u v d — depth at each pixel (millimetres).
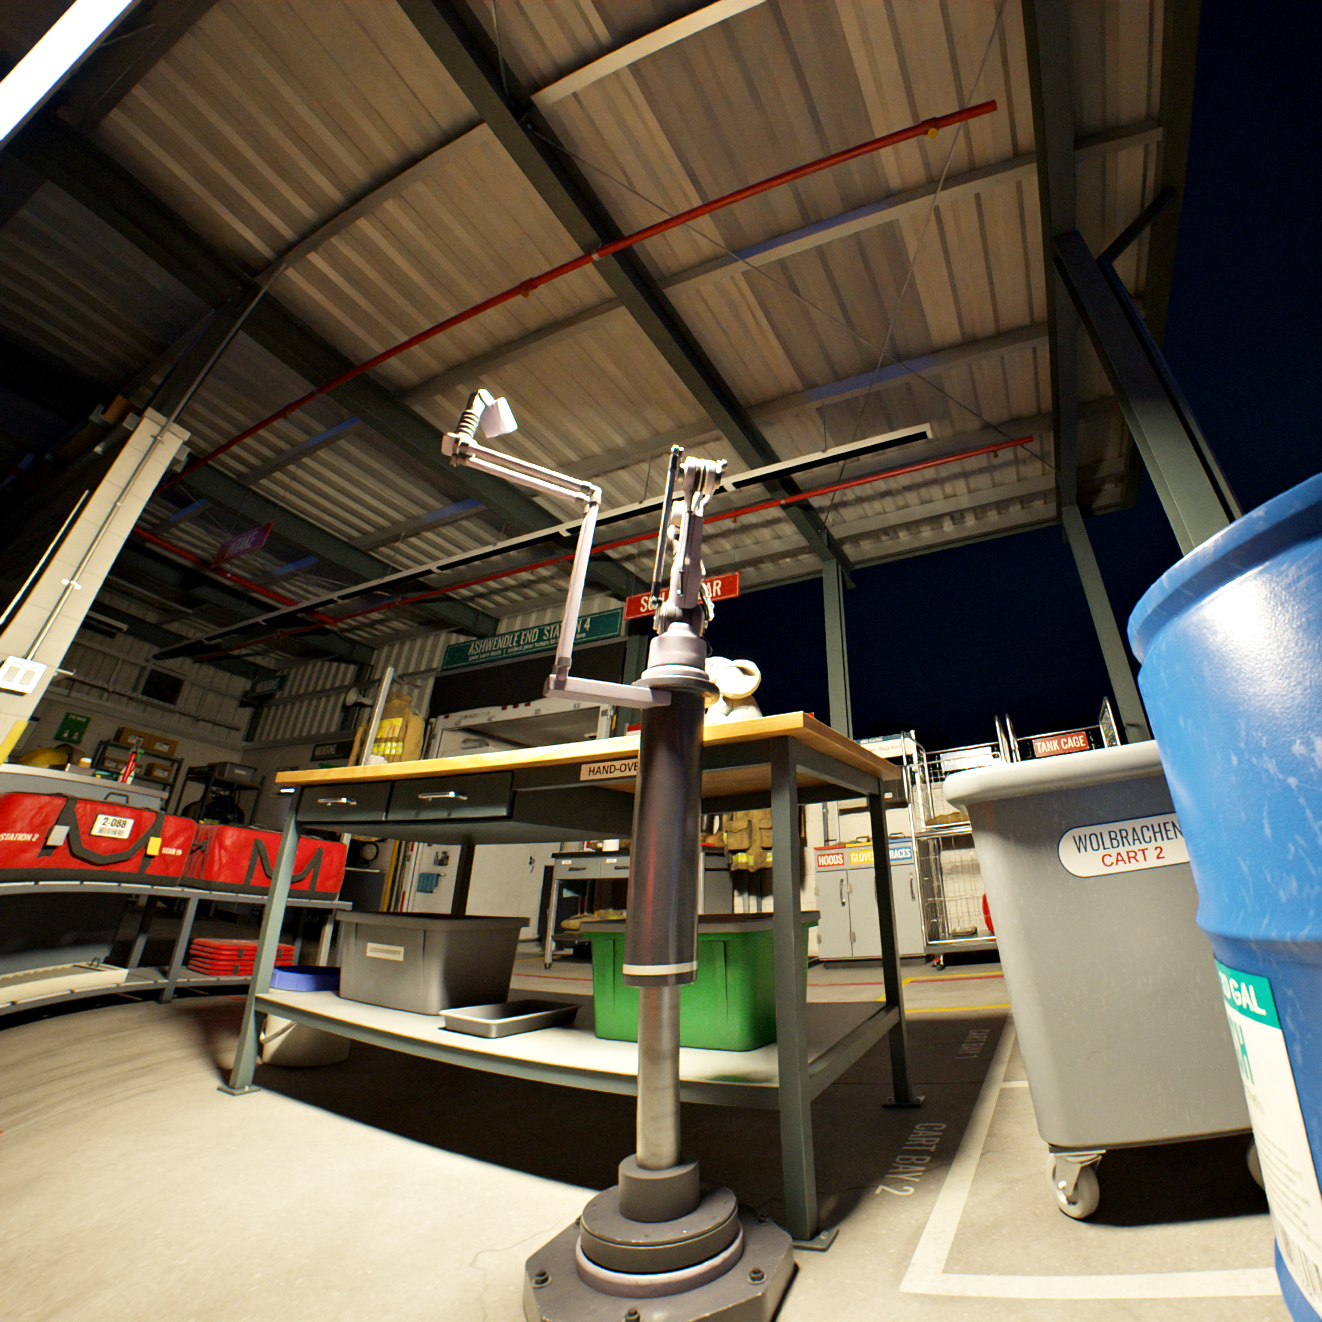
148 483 2103
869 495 5787
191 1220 662
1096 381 4612
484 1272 601
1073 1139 723
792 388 4485
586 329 3590
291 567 5825
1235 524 379
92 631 5858
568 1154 1004
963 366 4381
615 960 1195
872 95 2777
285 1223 659
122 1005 1642
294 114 2389
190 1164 784
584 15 2318
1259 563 365
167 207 2438
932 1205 806
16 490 2469
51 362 3260
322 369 3379
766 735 1138
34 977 1538
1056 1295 553
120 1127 893
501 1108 1225
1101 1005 796
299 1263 590
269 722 7728
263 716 7838
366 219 2967
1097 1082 750
